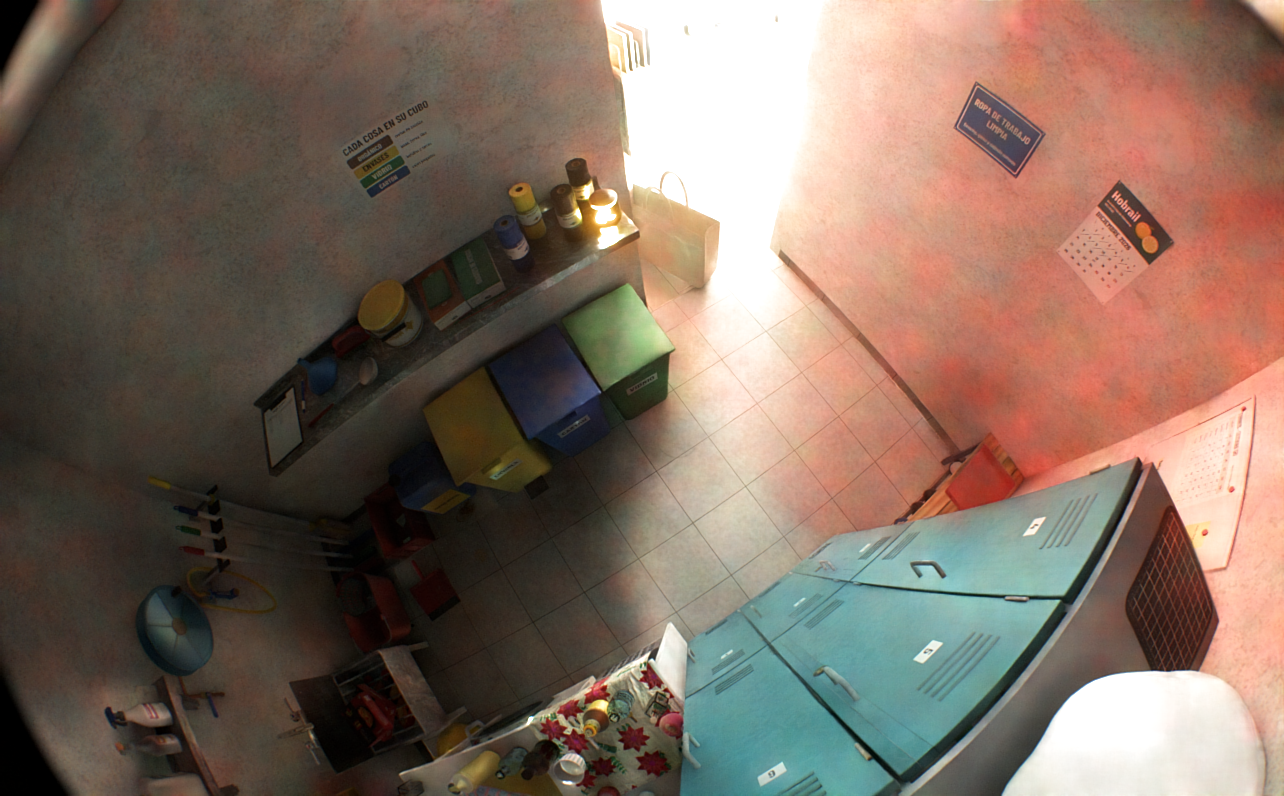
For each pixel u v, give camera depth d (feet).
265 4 1.069
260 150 1.865
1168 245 2.275
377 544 6.422
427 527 6.604
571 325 6.044
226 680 2.233
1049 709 0.931
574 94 3.494
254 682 2.676
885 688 1.599
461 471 5.153
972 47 3.018
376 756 3.724
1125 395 3.459
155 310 1.752
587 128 3.931
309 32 1.500
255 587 3.819
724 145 10.765
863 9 3.737
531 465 6.387
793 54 9.369
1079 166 2.822
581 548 6.674
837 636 2.648
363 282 3.575
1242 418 1.610
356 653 5.150
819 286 8.408
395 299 3.445
